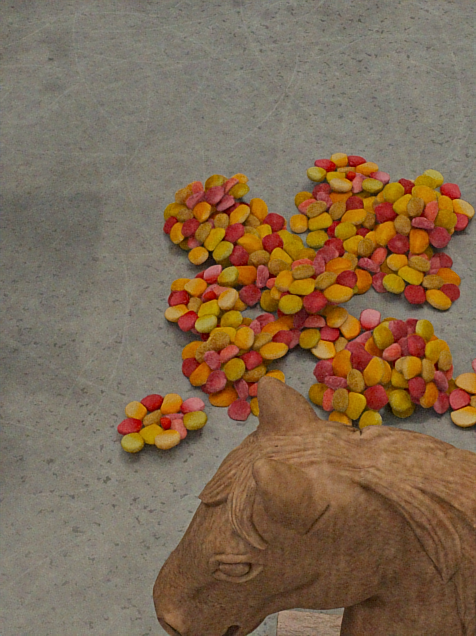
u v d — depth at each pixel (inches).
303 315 64.22
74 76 76.80
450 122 74.36
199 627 47.50
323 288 63.07
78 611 56.12
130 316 65.90
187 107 75.17
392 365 62.12
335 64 77.38
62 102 75.45
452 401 61.83
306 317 64.25
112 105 75.29
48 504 59.32
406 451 41.63
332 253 64.24
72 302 66.46
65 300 66.54
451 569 42.51
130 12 80.33
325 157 72.69
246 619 47.16
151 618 55.92
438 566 42.52
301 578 43.54
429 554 42.21
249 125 74.26
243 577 43.48
